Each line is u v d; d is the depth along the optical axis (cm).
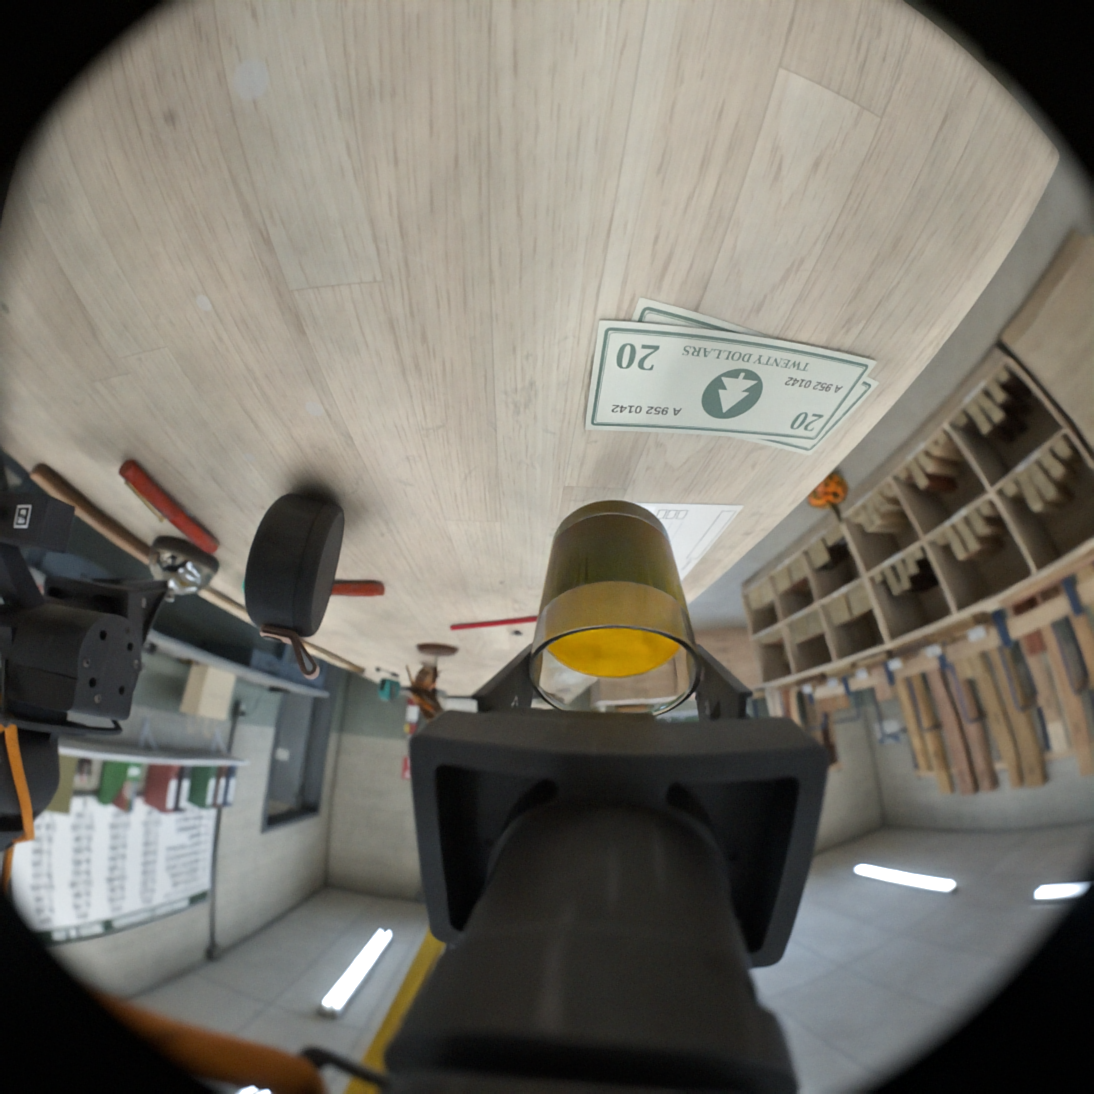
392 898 277.1
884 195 8.3
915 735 303.8
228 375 15.5
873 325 13.1
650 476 23.8
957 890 128.3
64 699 10.0
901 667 162.7
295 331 14.1
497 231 11.3
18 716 8.4
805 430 19.4
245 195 8.7
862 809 333.6
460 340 15.3
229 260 10.7
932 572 133.1
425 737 7.9
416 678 79.2
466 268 12.5
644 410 18.7
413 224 10.9
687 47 5.8
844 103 6.0
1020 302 66.0
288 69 5.5
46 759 9.9
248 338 13.9
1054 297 50.8
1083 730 113.9
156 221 8.3
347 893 268.8
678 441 20.9
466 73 6.7
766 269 11.9
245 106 6.1
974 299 10.4
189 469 21.6
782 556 235.6
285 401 17.5
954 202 7.3
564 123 8.2
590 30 5.7
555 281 13.1
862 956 116.0
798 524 203.3
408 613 49.1
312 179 8.9
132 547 29.7
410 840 313.4
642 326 14.6
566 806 7.1
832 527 187.8
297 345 14.7
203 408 17.1
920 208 8.1
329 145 8.0
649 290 13.3
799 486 24.4
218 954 114.4
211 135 6.5
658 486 24.7
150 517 27.1
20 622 10.6
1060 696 145.8
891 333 13.3
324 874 277.8
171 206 8.0
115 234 7.9
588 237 11.5
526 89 7.3
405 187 9.7
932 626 117.4
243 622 226.1
